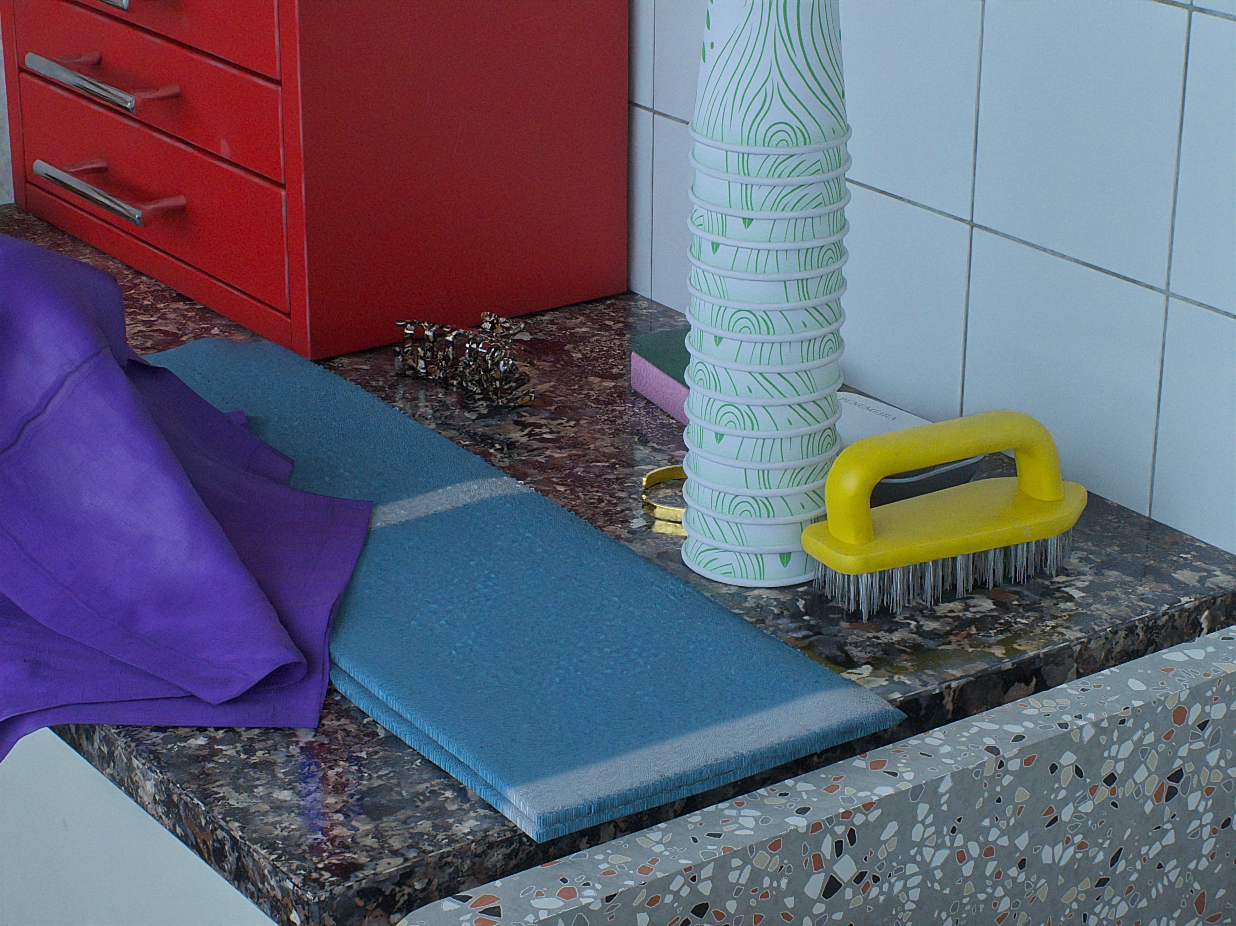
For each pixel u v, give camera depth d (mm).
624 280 1867
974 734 1302
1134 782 1348
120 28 1854
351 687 1319
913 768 1270
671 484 1568
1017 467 1462
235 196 1773
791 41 1344
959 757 1281
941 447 1407
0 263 1394
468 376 1695
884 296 1673
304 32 1669
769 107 1352
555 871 1183
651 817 1254
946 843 1282
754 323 1391
